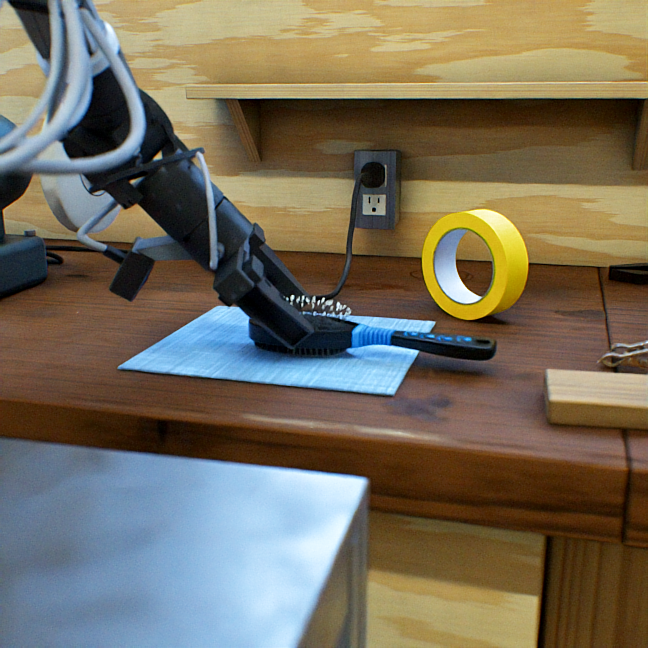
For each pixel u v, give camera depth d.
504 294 0.812
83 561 0.356
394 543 0.609
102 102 0.598
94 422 0.623
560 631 0.617
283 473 0.437
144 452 0.618
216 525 0.385
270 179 1.200
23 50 1.255
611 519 0.529
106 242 1.300
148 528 0.383
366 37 1.108
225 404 0.625
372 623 0.633
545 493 0.537
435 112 1.109
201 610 0.322
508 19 1.053
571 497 0.533
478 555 0.592
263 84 1.063
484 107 1.090
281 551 0.363
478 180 1.117
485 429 0.577
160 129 0.656
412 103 1.114
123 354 0.745
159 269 1.101
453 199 1.134
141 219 1.276
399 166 1.129
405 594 0.618
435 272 0.870
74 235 1.318
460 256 1.152
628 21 1.015
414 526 0.600
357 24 1.107
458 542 0.594
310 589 0.335
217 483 0.426
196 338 0.782
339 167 1.166
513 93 0.980
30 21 0.548
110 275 1.066
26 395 0.645
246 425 0.588
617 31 1.021
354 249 1.193
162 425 0.606
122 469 0.442
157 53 1.197
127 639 0.305
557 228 1.105
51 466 0.446
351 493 0.415
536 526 0.545
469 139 1.106
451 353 0.680
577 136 1.067
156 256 0.694
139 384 0.668
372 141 1.143
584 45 1.036
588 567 0.596
